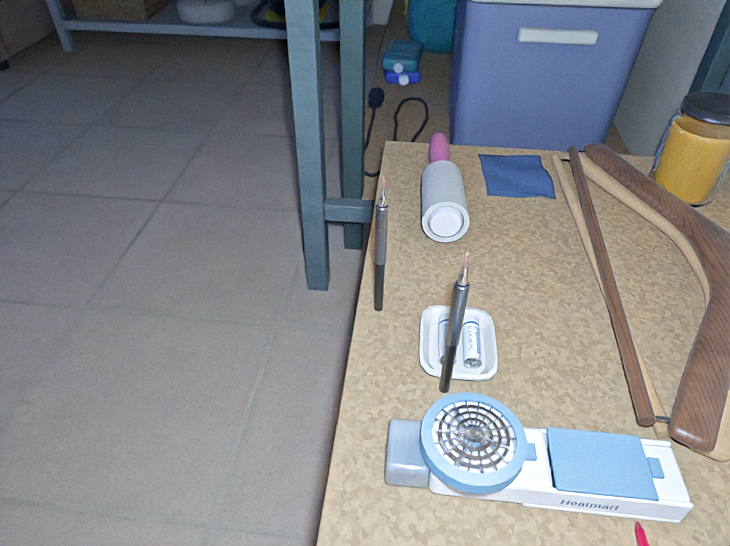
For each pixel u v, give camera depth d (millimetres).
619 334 436
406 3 1504
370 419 401
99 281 961
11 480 677
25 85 1632
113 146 1343
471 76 904
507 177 663
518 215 604
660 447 358
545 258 546
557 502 342
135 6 1777
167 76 1692
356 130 870
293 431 733
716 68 748
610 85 884
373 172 1023
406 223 591
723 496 358
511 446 350
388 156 705
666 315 486
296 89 708
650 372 436
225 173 1248
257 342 854
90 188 1195
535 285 515
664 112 986
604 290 481
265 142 1365
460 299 351
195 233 1072
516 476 331
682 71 930
